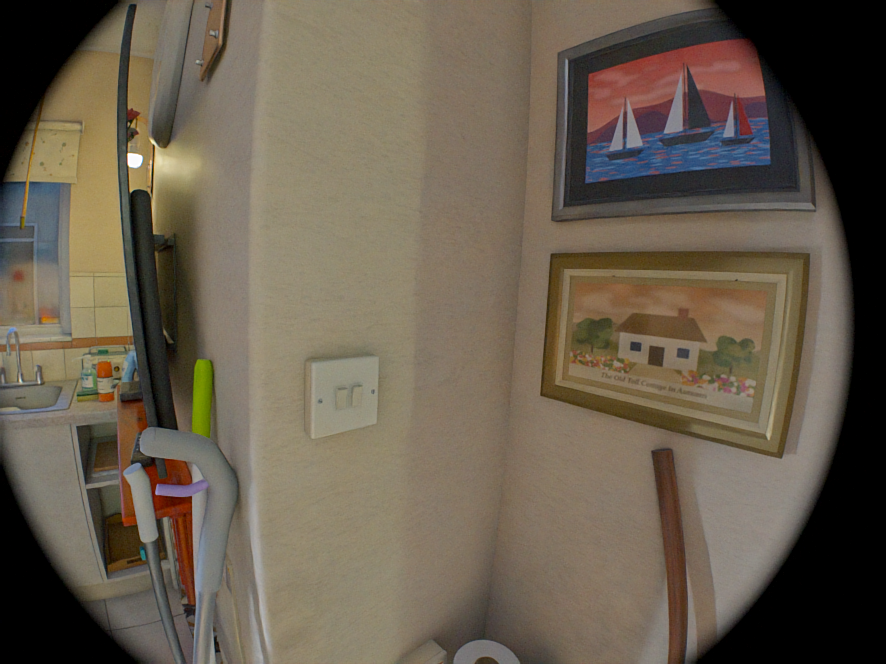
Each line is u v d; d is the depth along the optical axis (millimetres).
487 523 686
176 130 845
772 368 376
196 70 650
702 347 437
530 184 633
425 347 533
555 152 573
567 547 598
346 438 465
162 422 567
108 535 1656
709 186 421
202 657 416
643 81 468
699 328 439
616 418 536
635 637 501
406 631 582
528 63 611
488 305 611
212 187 507
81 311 1688
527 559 659
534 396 643
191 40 735
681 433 453
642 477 507
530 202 634
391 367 498
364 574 509
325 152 404
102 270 1736
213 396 538
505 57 572
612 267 517
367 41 417
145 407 508
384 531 524
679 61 429
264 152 364
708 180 421
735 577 403
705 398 435
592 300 546
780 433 364
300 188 392
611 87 502
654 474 494
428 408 551
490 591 728
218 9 470
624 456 527
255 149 362
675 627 414
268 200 372
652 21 439
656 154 466
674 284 460
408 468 539
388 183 461
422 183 495
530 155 629
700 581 439
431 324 535
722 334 419
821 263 342
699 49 407
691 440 458
